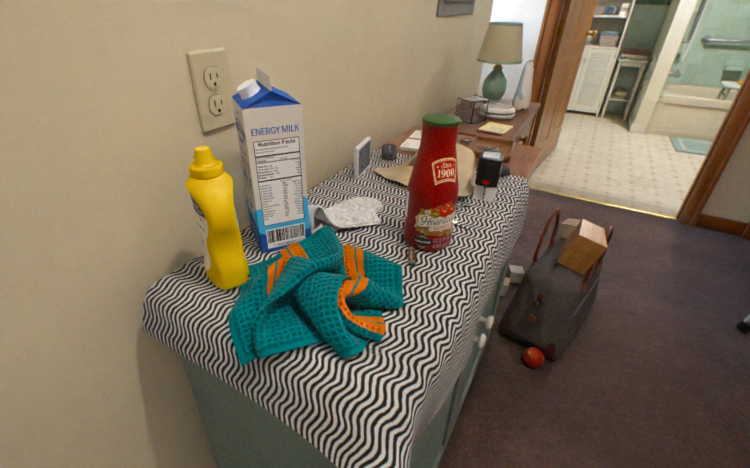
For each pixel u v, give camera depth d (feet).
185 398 2.362
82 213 1.557
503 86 5.184
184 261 2.070
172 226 1.945
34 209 1.410
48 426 1.672
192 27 1.750
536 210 8.290
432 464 3.202
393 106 3.783
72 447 1.797
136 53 1.571
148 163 1.743
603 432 4.049
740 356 4.942
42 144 1.377
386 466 1.188
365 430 1.260
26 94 1.300
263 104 1.681
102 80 1.489
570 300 4.478
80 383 1.746
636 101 14.322
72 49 1.378
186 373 2.311
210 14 1.810
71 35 1.364
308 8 2.371
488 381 4.570
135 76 1.592
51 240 1.486
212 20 1.827
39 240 1.451
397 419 1.253
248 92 1.710
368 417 1.275
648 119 12.955
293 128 1.782
